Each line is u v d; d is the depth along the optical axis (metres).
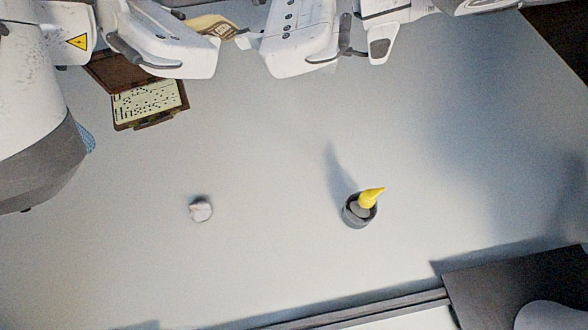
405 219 0.577
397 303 0.480
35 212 0.610
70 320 0.510
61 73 0.807
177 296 0.523
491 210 0.581
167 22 0.280
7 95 0.135
